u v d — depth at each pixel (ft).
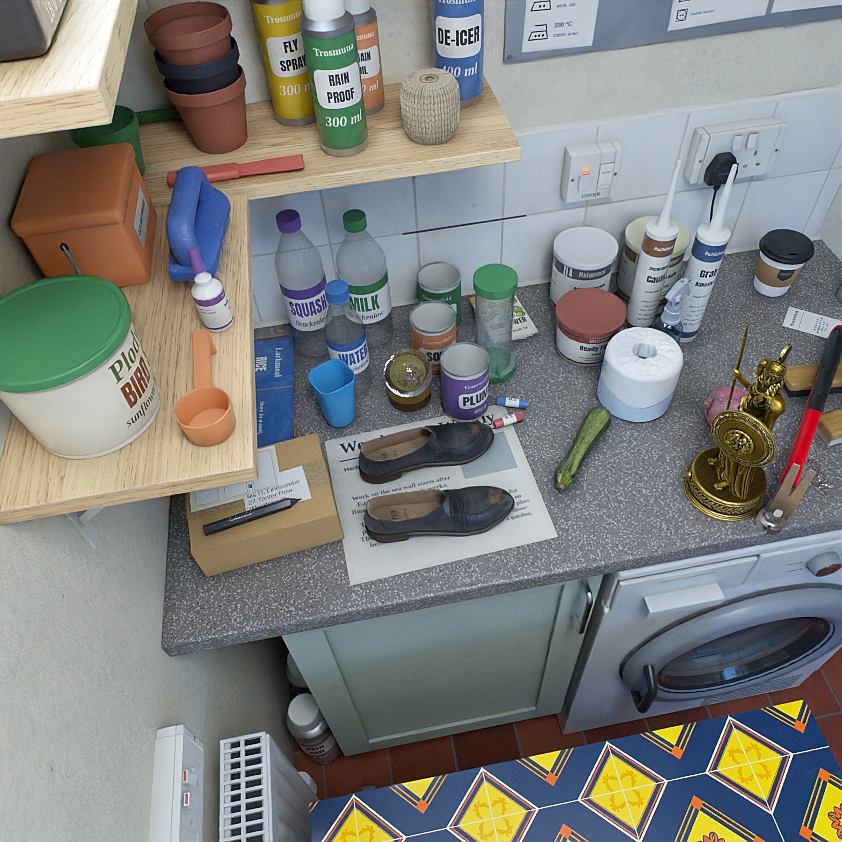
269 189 2.864
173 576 3.238
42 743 1.972
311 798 4.225
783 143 3.965
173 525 3.414
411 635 3.674
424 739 5.053
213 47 2.675
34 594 2.065
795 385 3.631
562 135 3.685
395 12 3.109
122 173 2.369
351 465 3.584
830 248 4.685
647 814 3.018
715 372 3.864
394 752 5.499
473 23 2.889
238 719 4.102
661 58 3.484
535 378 3.904
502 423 3.660
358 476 3.538
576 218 4.107
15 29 1.153
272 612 3.100
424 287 3.917
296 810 3.791
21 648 1.948
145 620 2.907
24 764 1.868
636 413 3.605
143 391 1.977
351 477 3.536
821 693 5.615
